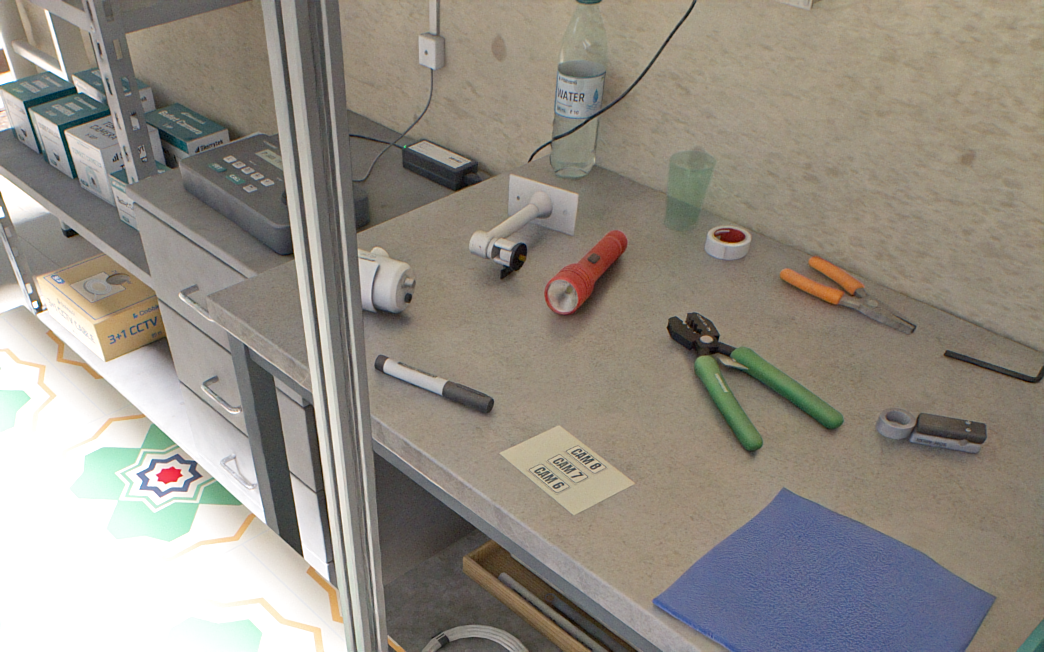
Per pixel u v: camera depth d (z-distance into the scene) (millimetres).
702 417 917
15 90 2017
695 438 896
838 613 743
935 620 736
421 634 1557
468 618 1578
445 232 1172
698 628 735
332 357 409
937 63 927
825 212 1093
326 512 1561
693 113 1156
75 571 703
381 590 542
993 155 931
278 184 1348
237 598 682
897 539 801
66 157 1939
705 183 1194
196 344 1574
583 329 1023
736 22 1057
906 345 991
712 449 885
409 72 1497
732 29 1065
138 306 2243
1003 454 872
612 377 963
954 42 907
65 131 1862
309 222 365
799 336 1006
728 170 1160
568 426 912
